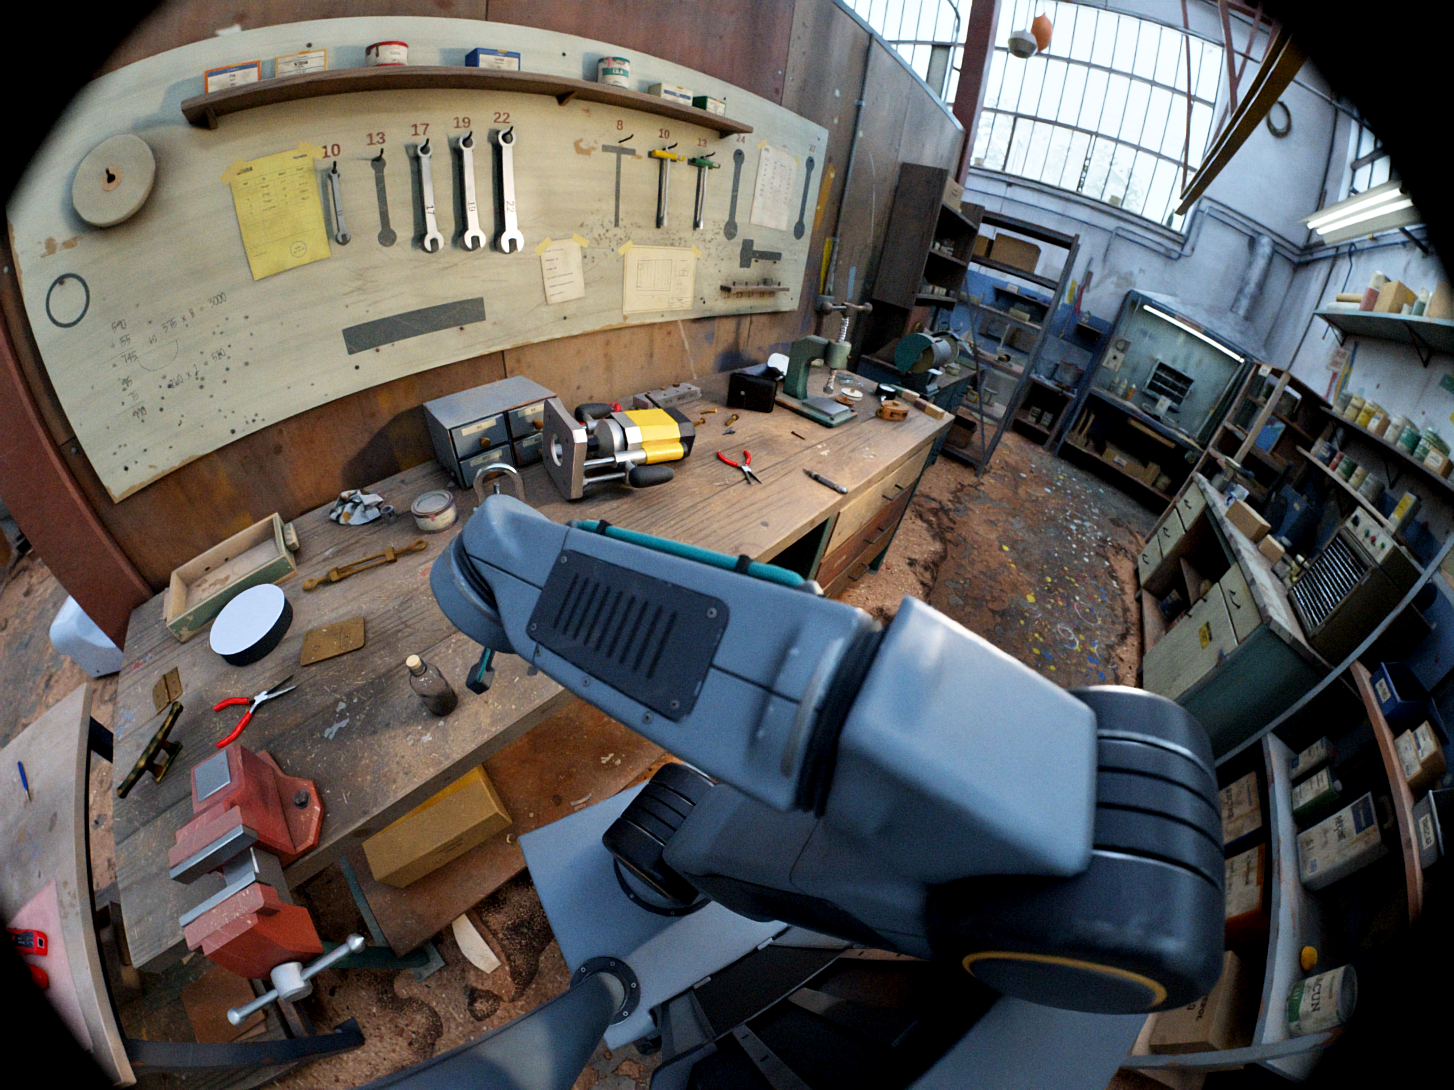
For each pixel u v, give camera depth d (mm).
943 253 1832
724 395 1309
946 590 2013
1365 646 451
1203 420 2735
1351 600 556
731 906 283
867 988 173
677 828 365
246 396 525
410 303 680
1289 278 1503
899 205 1645
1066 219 2915
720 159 951
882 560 2028
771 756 115
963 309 4222
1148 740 92
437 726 457
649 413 884
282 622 499
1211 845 63
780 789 114
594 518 784
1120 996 57
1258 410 2011
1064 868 74
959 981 122
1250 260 1694
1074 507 2945
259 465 616
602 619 166
